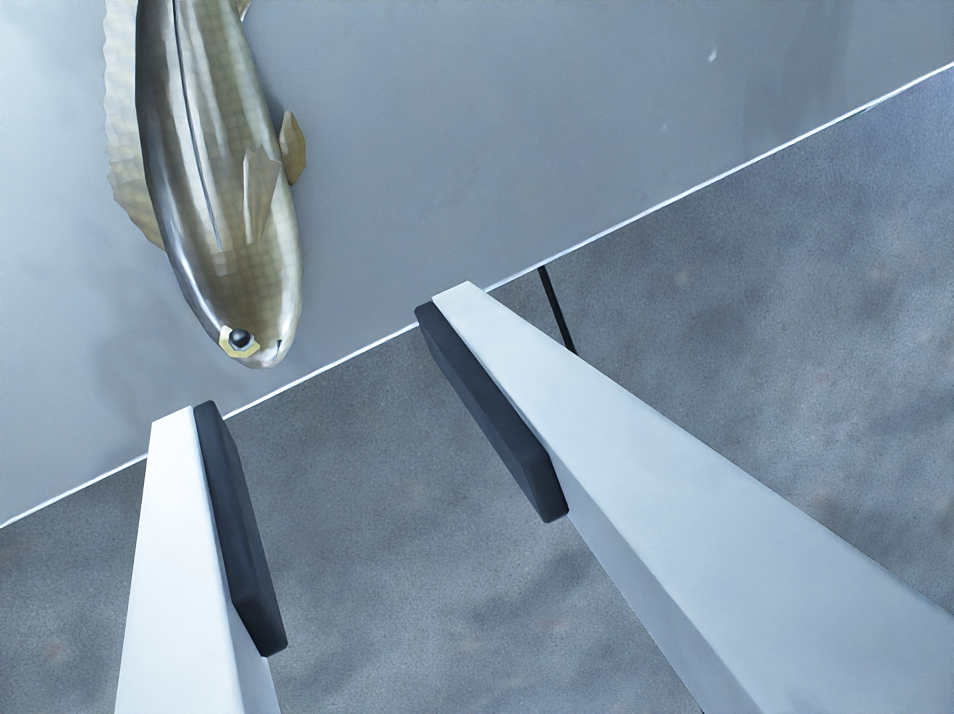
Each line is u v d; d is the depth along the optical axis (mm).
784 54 253
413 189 242
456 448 1294
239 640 81
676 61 246
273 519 1266
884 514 1512
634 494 76
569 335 1281
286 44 223
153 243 221
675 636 71
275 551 1283
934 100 1284
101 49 214
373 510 1297
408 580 1347
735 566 67
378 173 238
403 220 244
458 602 1380
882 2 254
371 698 1401
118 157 215
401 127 236
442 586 1364
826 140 1267
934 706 54
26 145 217
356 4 224
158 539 93
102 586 1242
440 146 240
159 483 101
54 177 221
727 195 1260
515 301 1241
